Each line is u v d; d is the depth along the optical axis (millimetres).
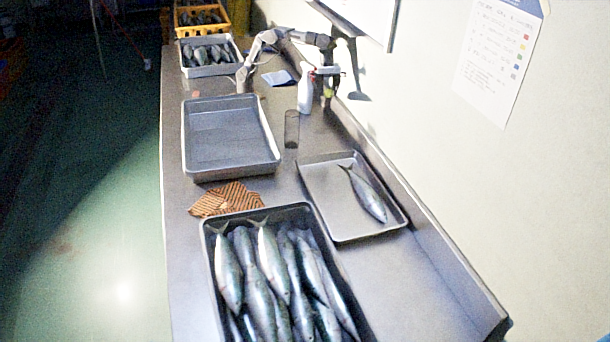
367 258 1115
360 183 1336
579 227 623
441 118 1010
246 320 883
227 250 991
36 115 3205
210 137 1567
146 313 1764
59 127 3052
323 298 949
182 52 2267
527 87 706
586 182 600
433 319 952
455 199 1001
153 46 4705
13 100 3418
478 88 848
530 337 763
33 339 1529
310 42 1486
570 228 645
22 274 1820
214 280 966
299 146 1560
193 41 2390
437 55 977
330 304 939
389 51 1198
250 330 865
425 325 937
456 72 914
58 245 2029
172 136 1558
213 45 2398
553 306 695
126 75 3956
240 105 1763
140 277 1935
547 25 626
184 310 925
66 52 4520
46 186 2430
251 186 1341
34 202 2288
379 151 1360
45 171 2559
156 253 2081
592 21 531
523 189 759
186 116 1633
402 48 1134
